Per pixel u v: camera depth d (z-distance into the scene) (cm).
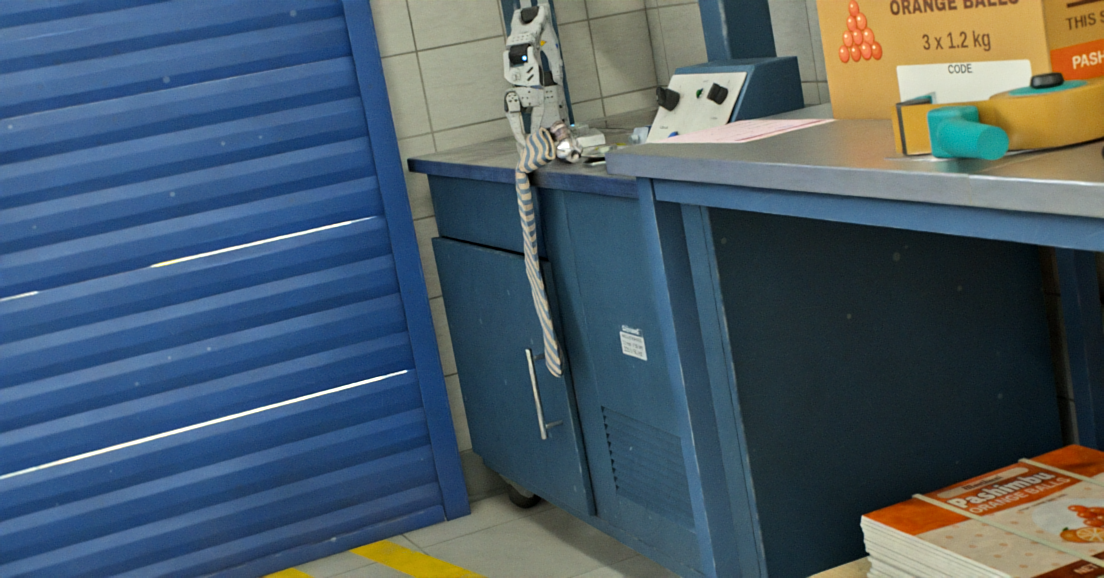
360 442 336.3
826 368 235.0
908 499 243.1
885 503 241.5
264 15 322.2
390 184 332.2
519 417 311.7
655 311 247.8
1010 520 208.3
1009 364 248.2
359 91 331.0
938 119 152.8
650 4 357.7
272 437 328.8
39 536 312.3
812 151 177.8
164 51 315.6
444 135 344.7
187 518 323.8
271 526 331.0
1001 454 249.3
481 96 347.2
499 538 328.3
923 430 243.0
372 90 328.7
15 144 305.1
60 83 308.0
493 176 289.7
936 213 155.5
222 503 326.6
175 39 316.1
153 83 315.1
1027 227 143.6
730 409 232.3
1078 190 131.1
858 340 236.7
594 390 278.1
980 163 148.7
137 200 315.1
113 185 313.4
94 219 312.2
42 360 310.1
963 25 178.4
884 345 238.6
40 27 306.0
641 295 251.1
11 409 308.7
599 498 288.1
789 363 232.3
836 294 234.4
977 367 245.8
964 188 144.7
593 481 288.8
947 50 181.8
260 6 321.7
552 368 278.4
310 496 333.2
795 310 231.9
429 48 341.6
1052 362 251.6
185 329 320.4
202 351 322.3
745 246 227.5
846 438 237.6
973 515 212.1
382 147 330.7
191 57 317.3
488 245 339.4
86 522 315.6
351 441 335.5
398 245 334.2
